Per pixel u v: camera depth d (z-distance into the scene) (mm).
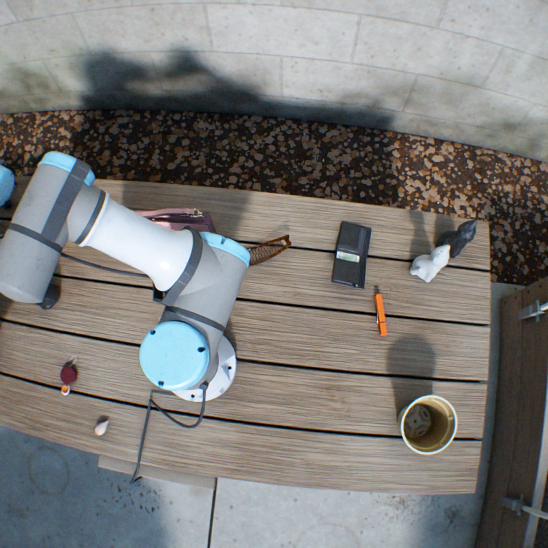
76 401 724
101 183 835
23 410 717
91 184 497
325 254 793
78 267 790
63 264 791
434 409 689
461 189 1420
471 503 1156
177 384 534
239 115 1503
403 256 791
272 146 1462
